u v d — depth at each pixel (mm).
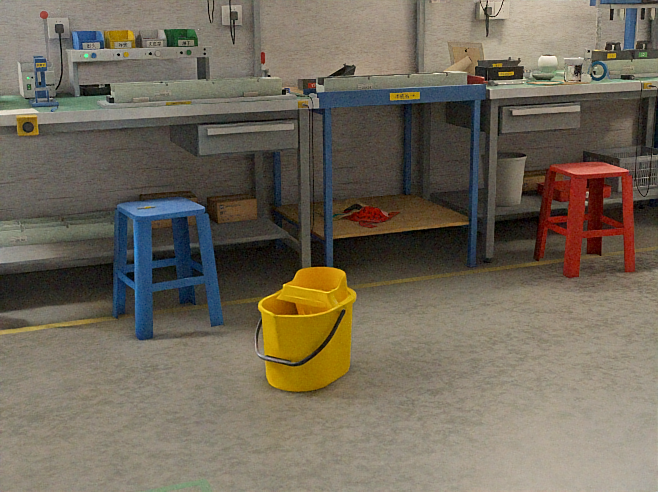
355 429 2736
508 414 2822
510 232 4973
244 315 3726
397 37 4754
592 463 2523
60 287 4114
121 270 3705
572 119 4380
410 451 2601
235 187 4625
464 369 3165
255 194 4595
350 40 4666
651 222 5154
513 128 4275
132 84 3736
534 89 4236
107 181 4390
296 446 2637
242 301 3896
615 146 5401
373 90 3980
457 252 4600
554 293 3955
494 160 4294
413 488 2405
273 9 4488
